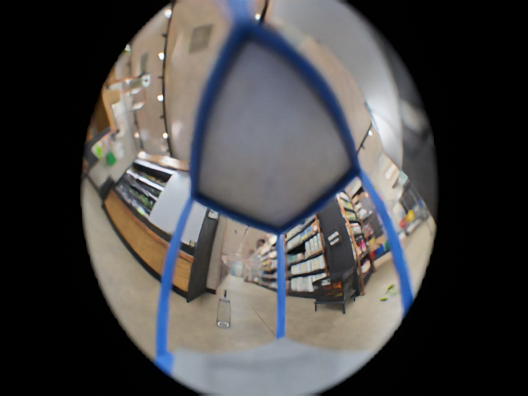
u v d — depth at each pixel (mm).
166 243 776
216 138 236
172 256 194
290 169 300
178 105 1327
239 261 14278
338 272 703
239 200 411
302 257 1732
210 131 221
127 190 783
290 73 125
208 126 211
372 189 162
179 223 270
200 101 140
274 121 208
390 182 1103
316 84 112
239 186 357
